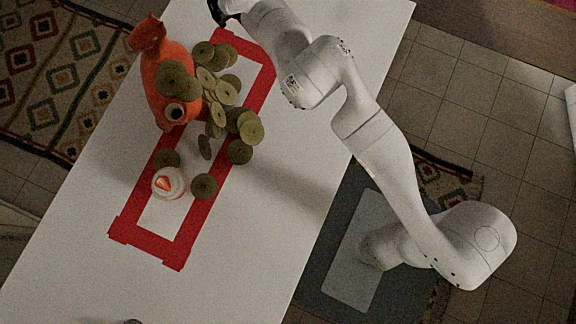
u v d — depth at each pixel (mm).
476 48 1756
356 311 1214
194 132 863
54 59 1730
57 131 1655
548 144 1656
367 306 1208
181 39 915
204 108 826
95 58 1732
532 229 1575
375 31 922
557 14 1793
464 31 1771
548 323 1495
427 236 526
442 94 1705
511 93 1708
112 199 829
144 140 859
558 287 1525
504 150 1649
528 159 1641
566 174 1627
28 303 781
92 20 1771
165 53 774
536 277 1533
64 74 1714
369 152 530
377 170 536
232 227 817
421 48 1754
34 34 1757
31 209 1583
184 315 777
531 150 1650
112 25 1766
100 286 789
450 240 528
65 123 1663
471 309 1505
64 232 813
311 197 832
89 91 1696
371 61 904
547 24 1781
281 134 863
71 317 776
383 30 922
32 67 1721
